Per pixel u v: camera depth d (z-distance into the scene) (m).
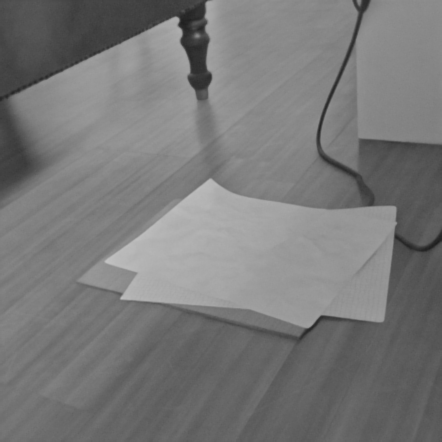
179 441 0.537
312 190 0.902
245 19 1.891
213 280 0.728
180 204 0.886
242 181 0.953
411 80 0.950
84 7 0.914
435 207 0.823
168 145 1.108
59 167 1.079
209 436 0.538
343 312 0.655
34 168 1.087
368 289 0.686
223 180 0.963
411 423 0.526
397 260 0.730
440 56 0.915
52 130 1.242
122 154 1.097
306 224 0.809
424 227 0.784
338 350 0.612
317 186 0.911
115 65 1.608
